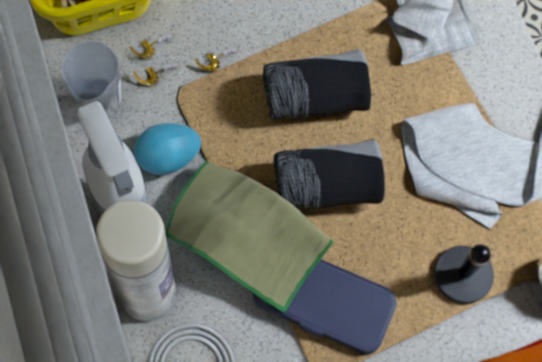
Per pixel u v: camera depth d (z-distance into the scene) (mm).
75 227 782
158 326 1255
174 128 1284
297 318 1235
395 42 1373
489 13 1391
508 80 1358
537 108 1344
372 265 1274
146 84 1353
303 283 1249
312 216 1295
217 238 1229
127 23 1391
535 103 1347
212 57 1367
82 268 771
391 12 1388
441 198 1289
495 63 1366
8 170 472
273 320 1256
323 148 1264
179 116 1346
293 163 1248
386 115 1339
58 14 1286
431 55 1365
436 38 1373
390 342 1242
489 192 1289
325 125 1335
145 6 1373
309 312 1237
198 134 1333
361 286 1247
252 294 1255
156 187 1314
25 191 470
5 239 365
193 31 1386
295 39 1376
